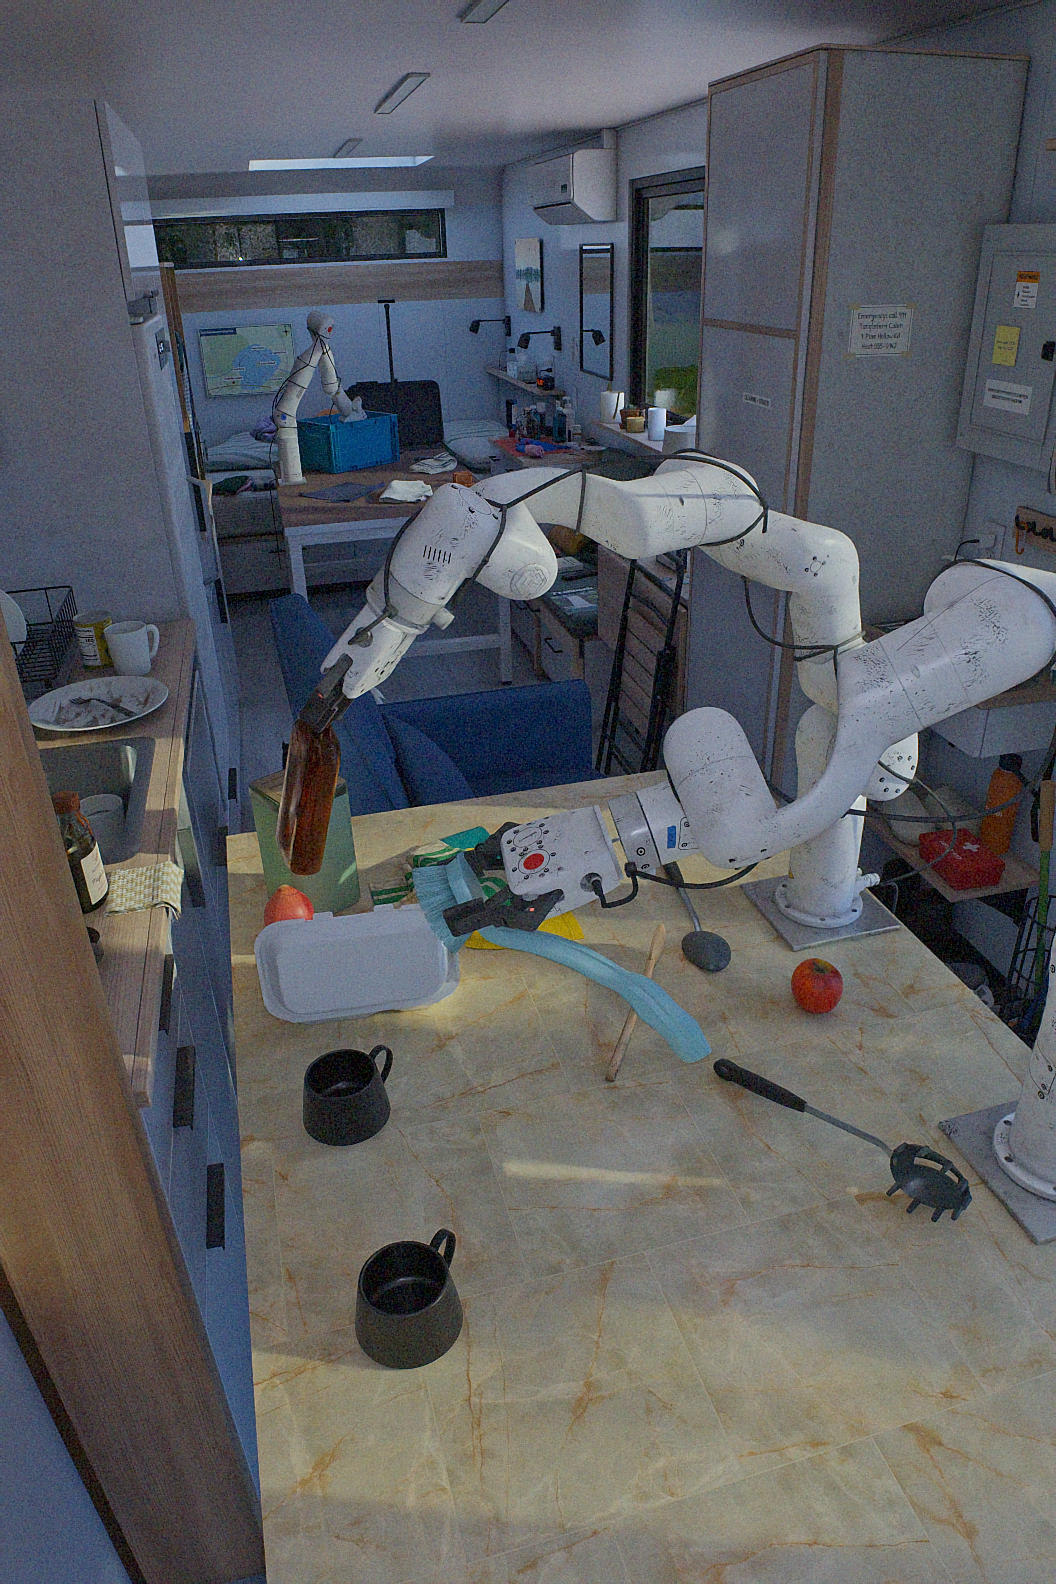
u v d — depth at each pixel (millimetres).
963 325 2231
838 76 1937
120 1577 1339
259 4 1943
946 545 2472
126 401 2202
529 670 4625
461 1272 999
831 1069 1233
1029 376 2051
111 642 2070
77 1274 1103
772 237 2205
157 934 1311
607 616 3726
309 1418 871
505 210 6165
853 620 1270
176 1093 1314
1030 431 2074
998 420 2162
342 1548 776
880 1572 749
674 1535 780
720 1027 1306
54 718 1919
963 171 2079
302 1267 1007
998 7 2049
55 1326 1131
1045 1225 1013
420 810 1828
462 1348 928
